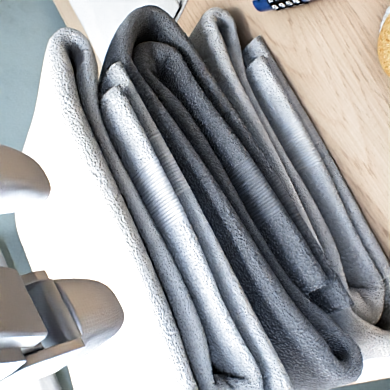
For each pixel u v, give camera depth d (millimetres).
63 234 388
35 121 375
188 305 297
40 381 484
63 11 697
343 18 354
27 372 123
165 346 280
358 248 375
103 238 323
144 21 383
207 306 301
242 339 293
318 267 328
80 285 151
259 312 325
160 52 376
